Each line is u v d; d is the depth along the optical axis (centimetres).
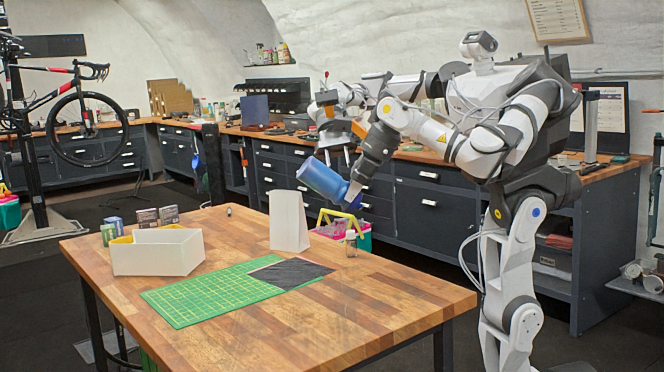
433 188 340.4
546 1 305.0
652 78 288.5
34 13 702.9
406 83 183.1
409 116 132.9
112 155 510.6
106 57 761.9
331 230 372.0
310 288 154.6
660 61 281.3
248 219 228.4
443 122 424.1
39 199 539.7
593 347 269.3
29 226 534.6
